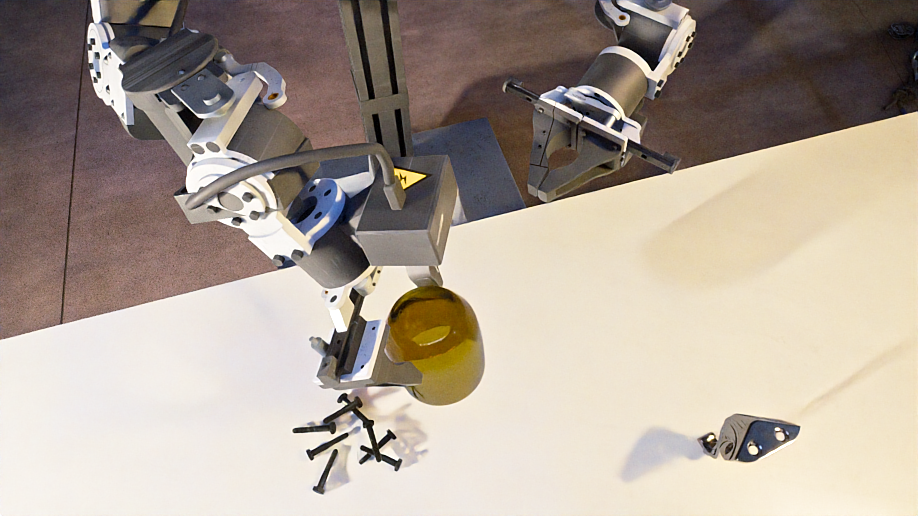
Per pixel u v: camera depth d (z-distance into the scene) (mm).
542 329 644
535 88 1887
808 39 2013
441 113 1831
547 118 533
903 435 585
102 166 1724
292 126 353
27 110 1839
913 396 606
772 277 677
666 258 689
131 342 635
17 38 2011
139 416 594
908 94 1848
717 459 574
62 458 573
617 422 593
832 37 2020
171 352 629
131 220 1628
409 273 498
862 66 1947
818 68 1941
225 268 1551
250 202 334
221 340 636
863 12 2090
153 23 486
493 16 2065
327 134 1787
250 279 674
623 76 523
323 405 601
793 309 656
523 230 709
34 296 1508
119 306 1494
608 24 631
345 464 572
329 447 580
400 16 2064
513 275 678
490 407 600
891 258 690
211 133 319
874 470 568
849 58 1967
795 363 624
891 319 650
